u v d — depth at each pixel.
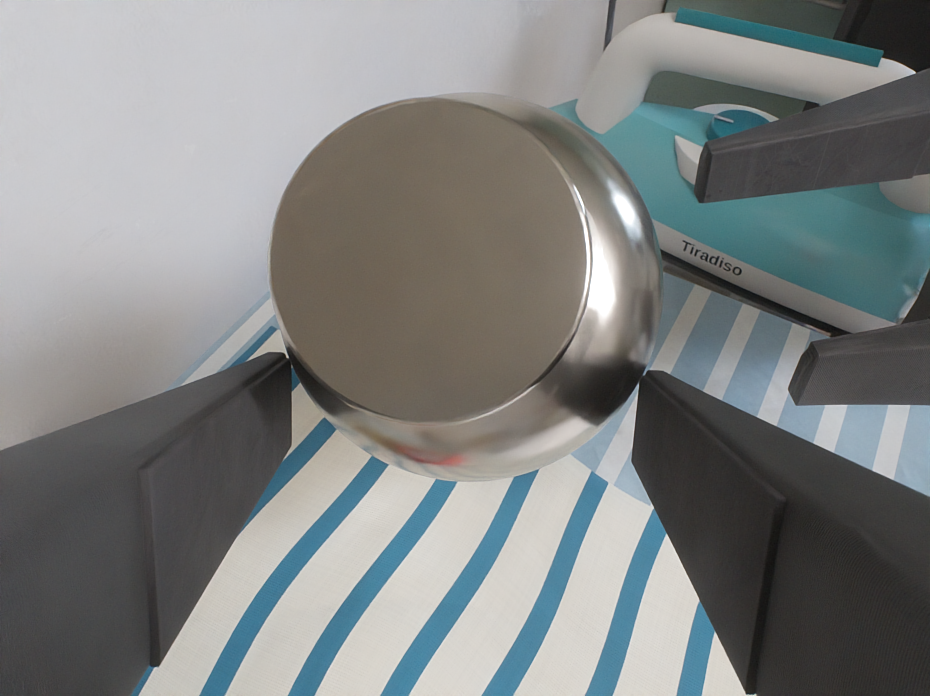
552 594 0.324
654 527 0.344
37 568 0.059
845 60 0.389
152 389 0.587
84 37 0.409
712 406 0.113
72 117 0.424
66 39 0.400
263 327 0.417
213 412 0.100
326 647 0.307
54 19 0.389
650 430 0.131
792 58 0.397
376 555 0.333
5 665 0.055
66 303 0.478
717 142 0.202
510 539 0.339
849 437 0.380
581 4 1.003
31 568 0.058
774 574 0.079
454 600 0.321
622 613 0.319
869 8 0.950
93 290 0.493
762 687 0.081
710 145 0.202
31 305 0.455
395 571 0.329
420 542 0.338
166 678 0.297
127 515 0.075
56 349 0.487
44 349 0.478
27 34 0.380
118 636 0.074
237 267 0.614
